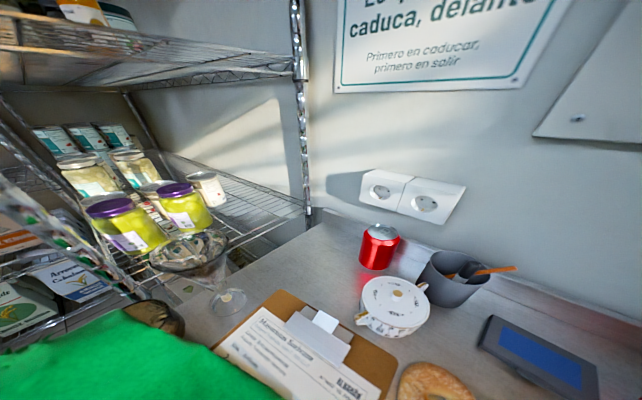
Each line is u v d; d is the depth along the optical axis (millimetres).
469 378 264
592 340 303
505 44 221
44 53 179
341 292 382
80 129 757
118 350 219
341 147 432
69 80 705
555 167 251
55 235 231
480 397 247
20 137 912
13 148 676
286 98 451
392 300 303
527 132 249
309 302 364
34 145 966
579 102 203
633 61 174
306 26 341
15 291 880
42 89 911
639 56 172
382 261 395
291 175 597
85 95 1006
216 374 262
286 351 291
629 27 168
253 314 342
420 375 250
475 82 251
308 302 364
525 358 271
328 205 567
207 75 582
